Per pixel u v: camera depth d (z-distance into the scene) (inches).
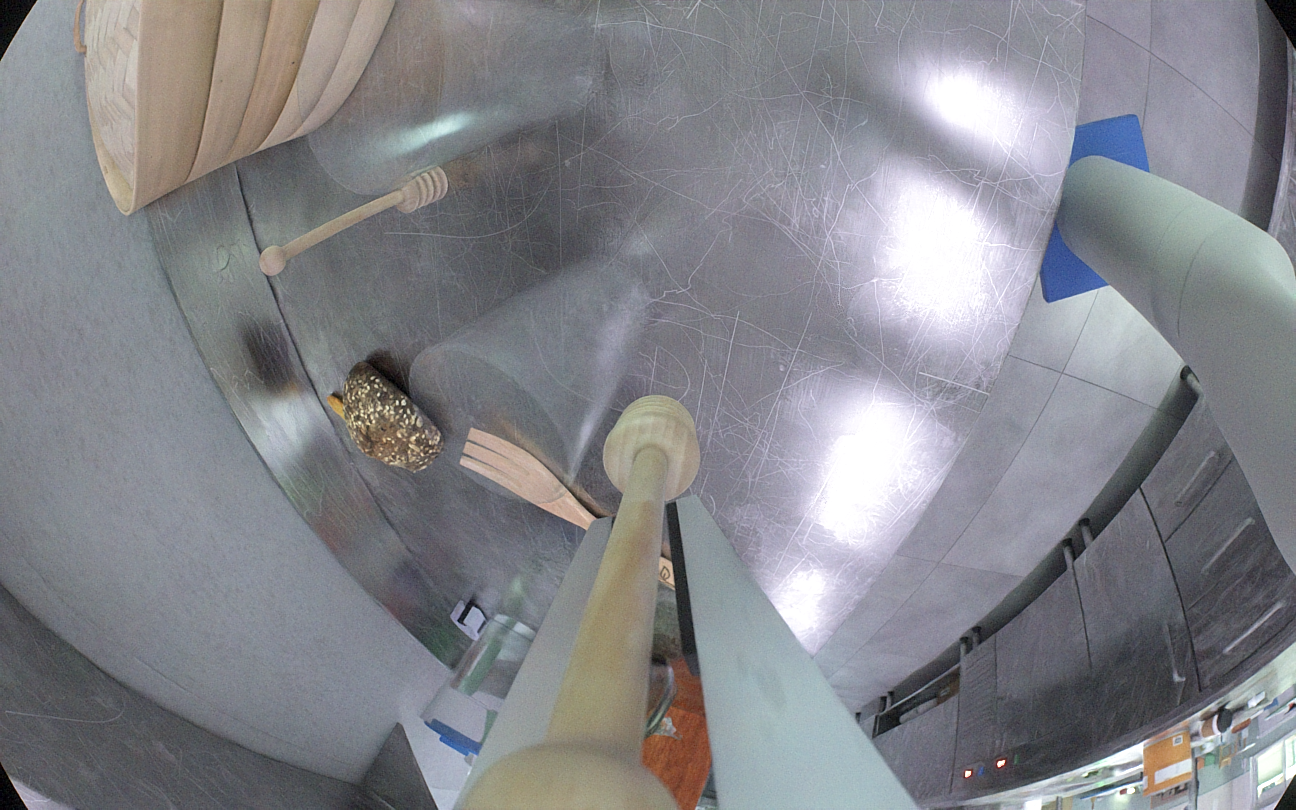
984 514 48.30
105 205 5.38
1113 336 28.59
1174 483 23.65
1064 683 31.93
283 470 15.08
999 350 6.27
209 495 12.05
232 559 13.17
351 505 19.38
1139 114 15.53
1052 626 39.44
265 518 15.05
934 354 6.86
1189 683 12.78
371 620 22.48
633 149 6.57
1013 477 43.37
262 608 14.69
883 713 85.31
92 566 6.17
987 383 6.71
